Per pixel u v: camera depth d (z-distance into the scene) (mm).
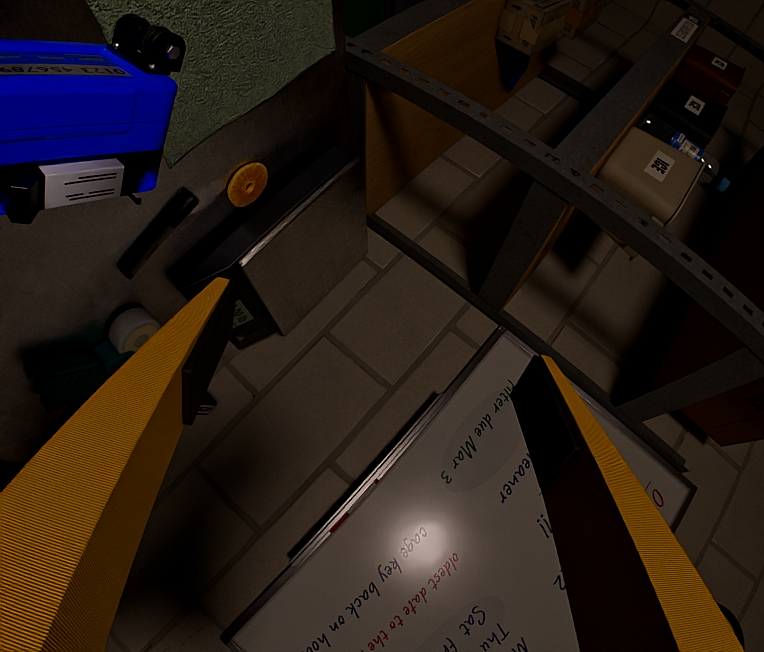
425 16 689
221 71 428
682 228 1106
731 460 862
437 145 1078
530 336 952
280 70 493
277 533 807
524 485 836
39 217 365
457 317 987
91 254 451
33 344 451
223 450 864
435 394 919
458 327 977
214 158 515
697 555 783
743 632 707
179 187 500
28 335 437
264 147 574
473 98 1046
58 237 399
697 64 786
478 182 1136
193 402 78
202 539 795
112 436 54
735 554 777
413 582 765
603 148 573
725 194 1144
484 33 848
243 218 646
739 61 1390
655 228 519
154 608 737
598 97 1247
